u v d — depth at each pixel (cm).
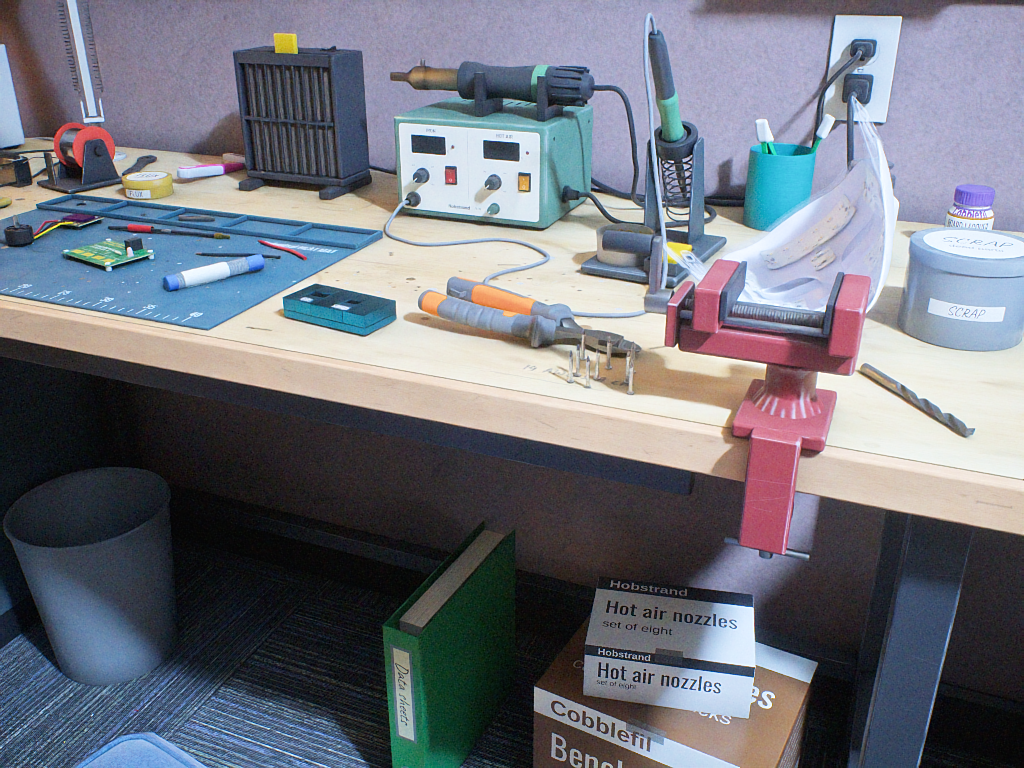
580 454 73.8
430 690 121.4
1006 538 124.1
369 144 137.7
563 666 124.3
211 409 170.9
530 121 106.6
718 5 112.6
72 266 97.0
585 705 118.0
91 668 147.8
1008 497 58.8
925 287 77.8
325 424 161.8
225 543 181.6
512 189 107.7
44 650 157.2
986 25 103.0
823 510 132.6
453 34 126.4
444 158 109.4
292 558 176.1
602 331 78.3
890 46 106.9
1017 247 77.5
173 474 181.5
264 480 172.7
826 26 109.0
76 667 148.3
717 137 118.5
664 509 142.4
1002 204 109.2
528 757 136.5
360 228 107.2
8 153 112.0
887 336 80.3
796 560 137.2
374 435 158.6
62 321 85.3
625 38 118.1
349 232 107.8
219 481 177.4
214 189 127.6
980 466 60.6
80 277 93.8
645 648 115.4
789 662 124.9
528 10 121.4
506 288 91.5
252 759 136.3
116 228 108.6
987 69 104.6
